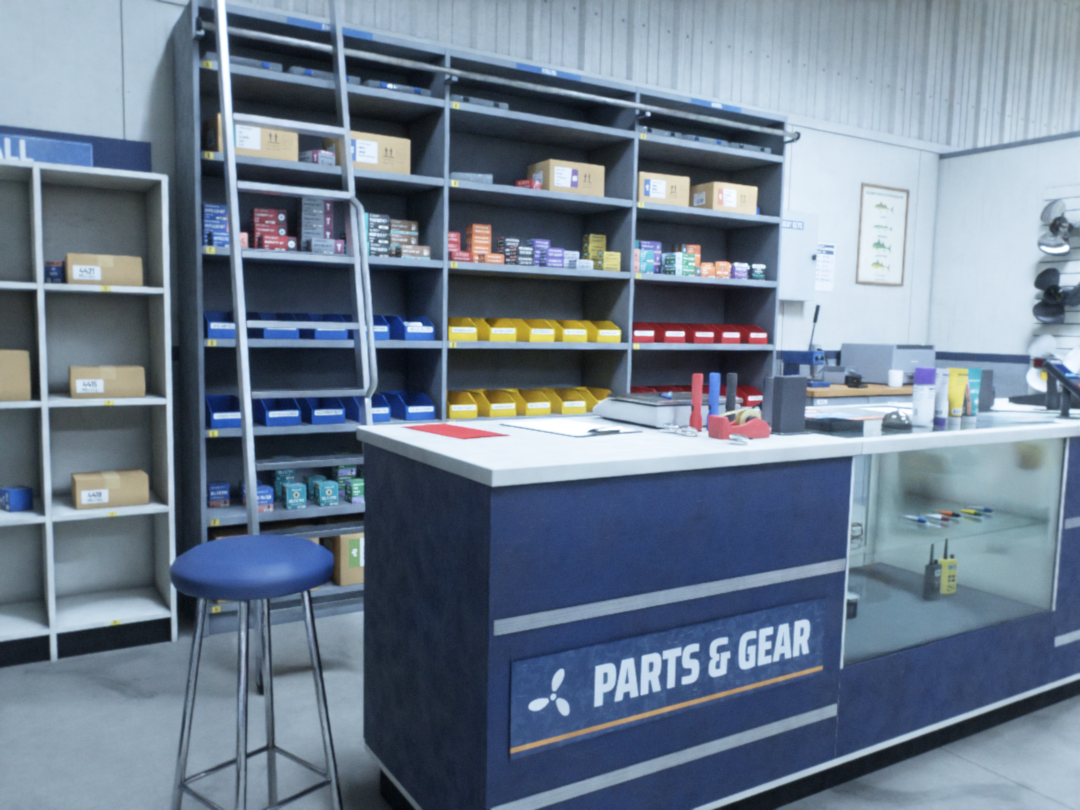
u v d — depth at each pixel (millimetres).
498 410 3975
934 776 2437
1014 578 2873
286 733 2607
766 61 5124
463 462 1732
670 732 1966
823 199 5468
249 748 2511
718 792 2065
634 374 4824
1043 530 2787
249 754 2058
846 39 5440
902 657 2385
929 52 5831
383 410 3684
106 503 3210
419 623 1975
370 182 3656
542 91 3813
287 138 3404
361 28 3848
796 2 5192
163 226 3153
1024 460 2831
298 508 3552
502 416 3989
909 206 5902
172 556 3281
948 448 3056
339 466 3798
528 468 1672
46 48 3257
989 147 5706
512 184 4316
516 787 1762
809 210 5414
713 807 2061
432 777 1944
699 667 1986
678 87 4778
